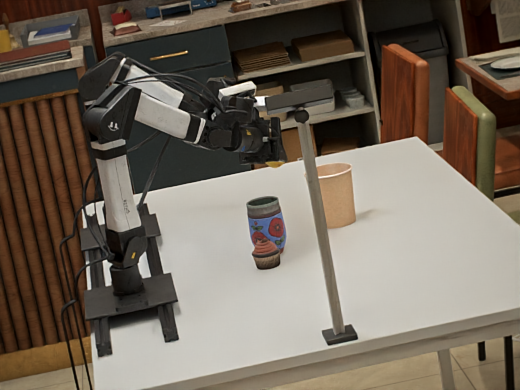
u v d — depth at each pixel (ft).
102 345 9.771
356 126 24.179
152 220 12.341
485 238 10.733
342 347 9.236
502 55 17.711
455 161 14.224
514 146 17.360
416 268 10.370
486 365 15.265
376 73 22.992
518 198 20.610
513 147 17.326
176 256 11.656
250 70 22.180
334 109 22.638
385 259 10.677
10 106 16.511
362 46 22.207
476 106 13.685
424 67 16.186
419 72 16.195
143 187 22.079
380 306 9.770
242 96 11.592
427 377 15.237
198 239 11.997
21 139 16.603
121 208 10.345
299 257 11.077
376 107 22.244
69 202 16.863
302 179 13.218
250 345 9.508
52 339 17.190
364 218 11.739
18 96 16.469
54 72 16.451
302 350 9.265
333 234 11.478
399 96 16.756
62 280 17.059
